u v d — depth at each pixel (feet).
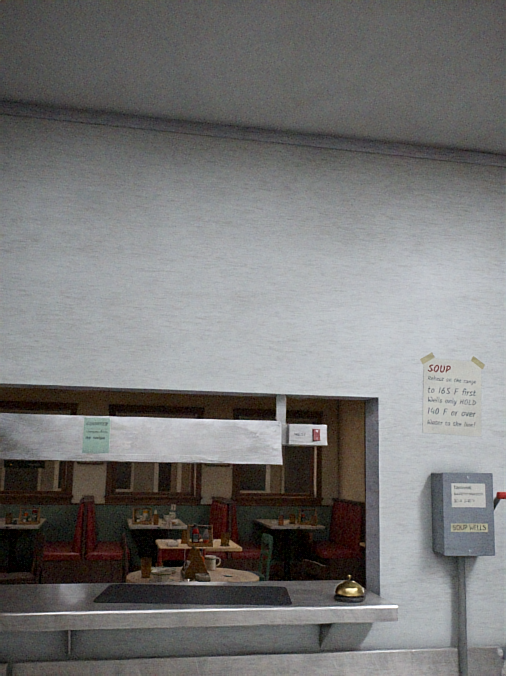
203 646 6.795
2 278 6.947
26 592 6.986
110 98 7.106
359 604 6.701
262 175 7.634
